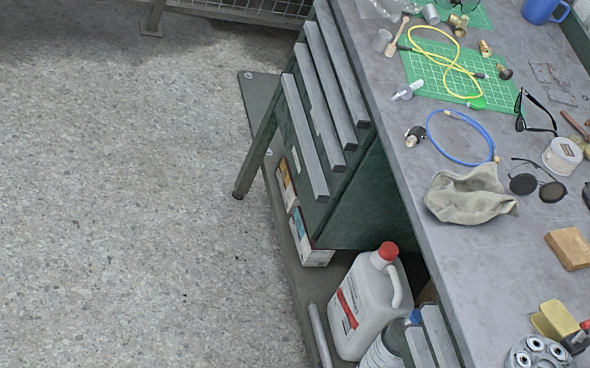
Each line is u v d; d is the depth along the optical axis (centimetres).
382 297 236.0
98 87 314.0
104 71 320.2
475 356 167.0
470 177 192.0
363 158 222.3
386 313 235.2
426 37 232.1
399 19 233.5
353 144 220.4
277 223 277.3
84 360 243.6
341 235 242.1
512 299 179.9
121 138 301.7
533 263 189.0
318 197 232.4
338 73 227.0
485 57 234.6
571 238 194.9
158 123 312.1
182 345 256.8
